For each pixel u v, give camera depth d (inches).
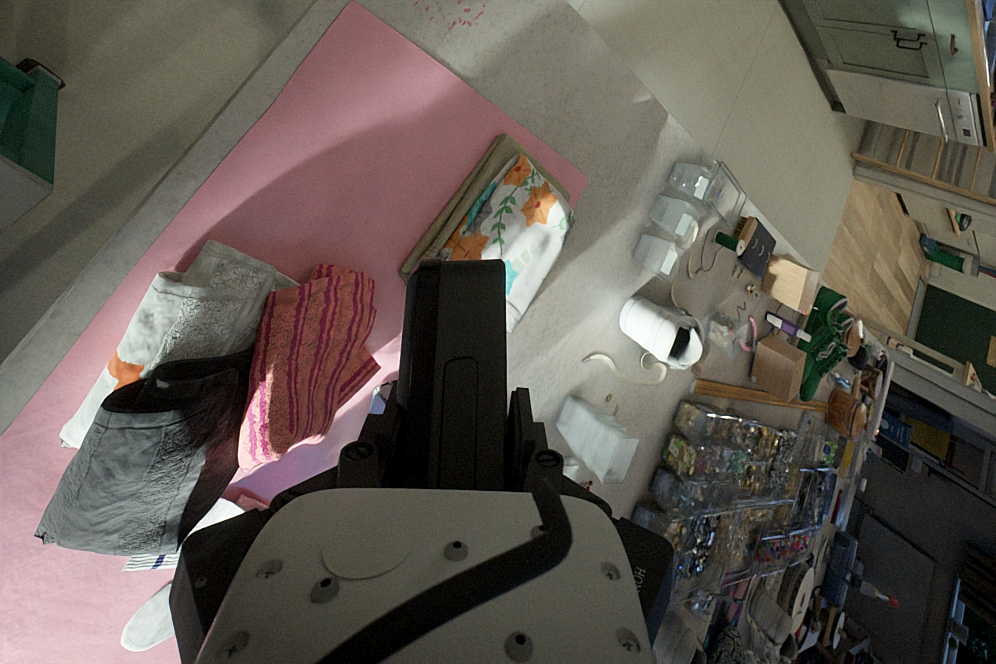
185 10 40.99
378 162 21.92
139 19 39.09
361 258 21.79
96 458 14.60
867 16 101.86
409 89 22.60
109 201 38.86
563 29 28.69
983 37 92.14
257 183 18.80
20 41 34.92
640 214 35.25
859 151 162.58
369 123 21.49
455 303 8.79
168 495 15.96
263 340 17.88
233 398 17.14
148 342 16.02
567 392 31.72
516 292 26.74
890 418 128.81
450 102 24.09
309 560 4.92
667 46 86.42
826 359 57.75
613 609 4.88
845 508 78.27
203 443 16.15
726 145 103.39
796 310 51.64
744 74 105.87
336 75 20.39
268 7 45.00
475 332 8.59
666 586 6.15
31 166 20.08
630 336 34.25
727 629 49.80
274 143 19.07
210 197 17.83
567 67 29.18
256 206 18.85
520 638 4.32
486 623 4.46
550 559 3.15
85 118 37.51
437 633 4.31
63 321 15.54
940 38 96.08
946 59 100.21
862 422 65.57
